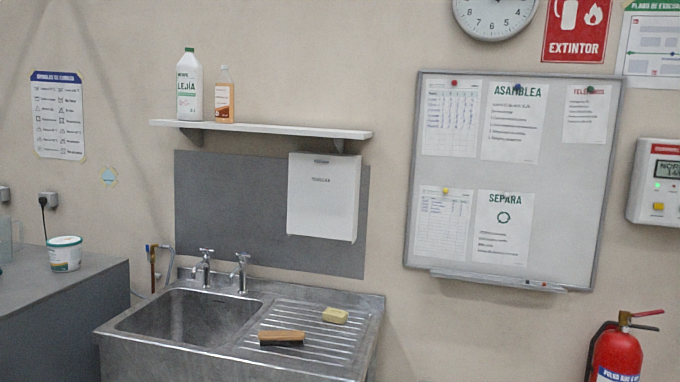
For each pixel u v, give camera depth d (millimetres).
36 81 2158
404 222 1842
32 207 2288
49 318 1638
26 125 2215
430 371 1918
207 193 2034
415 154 1776
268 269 2025
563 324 1757
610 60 1576
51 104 2158
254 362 1475
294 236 1966
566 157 1648
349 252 1918
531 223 1713
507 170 1704
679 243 1616
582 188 1652
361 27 1759
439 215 1791
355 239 1873
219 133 1975
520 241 1733
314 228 1820
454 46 1690
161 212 2110
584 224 1670
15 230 2338
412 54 1730
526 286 1684
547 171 1671
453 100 1709
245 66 1898
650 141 1507
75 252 1843
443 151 1748
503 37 1611
